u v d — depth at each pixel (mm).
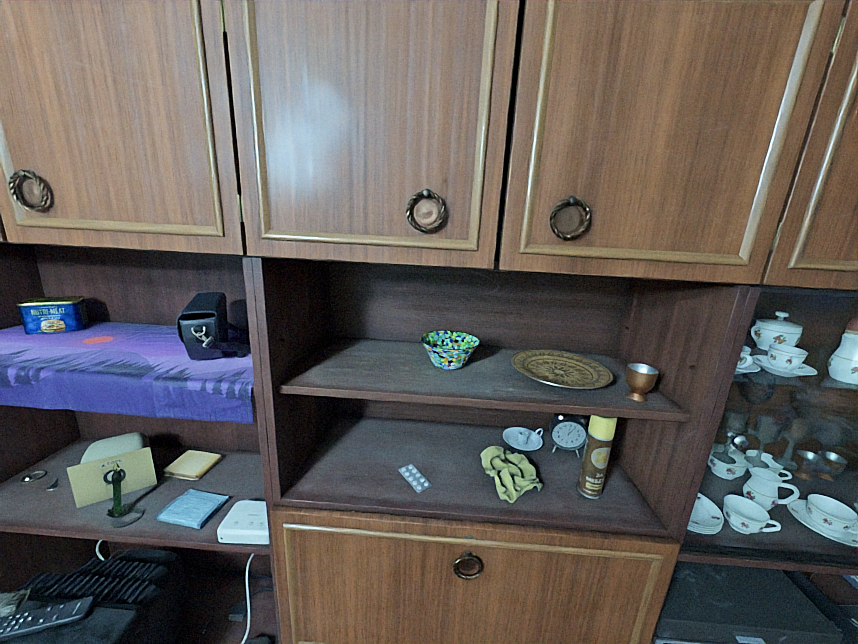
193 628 1156
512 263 601
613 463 967
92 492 943
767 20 493
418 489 833
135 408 749
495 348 1034
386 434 1044
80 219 619
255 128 559
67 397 753
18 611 817
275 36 529
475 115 543
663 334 813
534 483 825
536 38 512
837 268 570
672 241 578
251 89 544
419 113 547
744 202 556
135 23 534
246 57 538
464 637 843
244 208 599
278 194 590
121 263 1042
